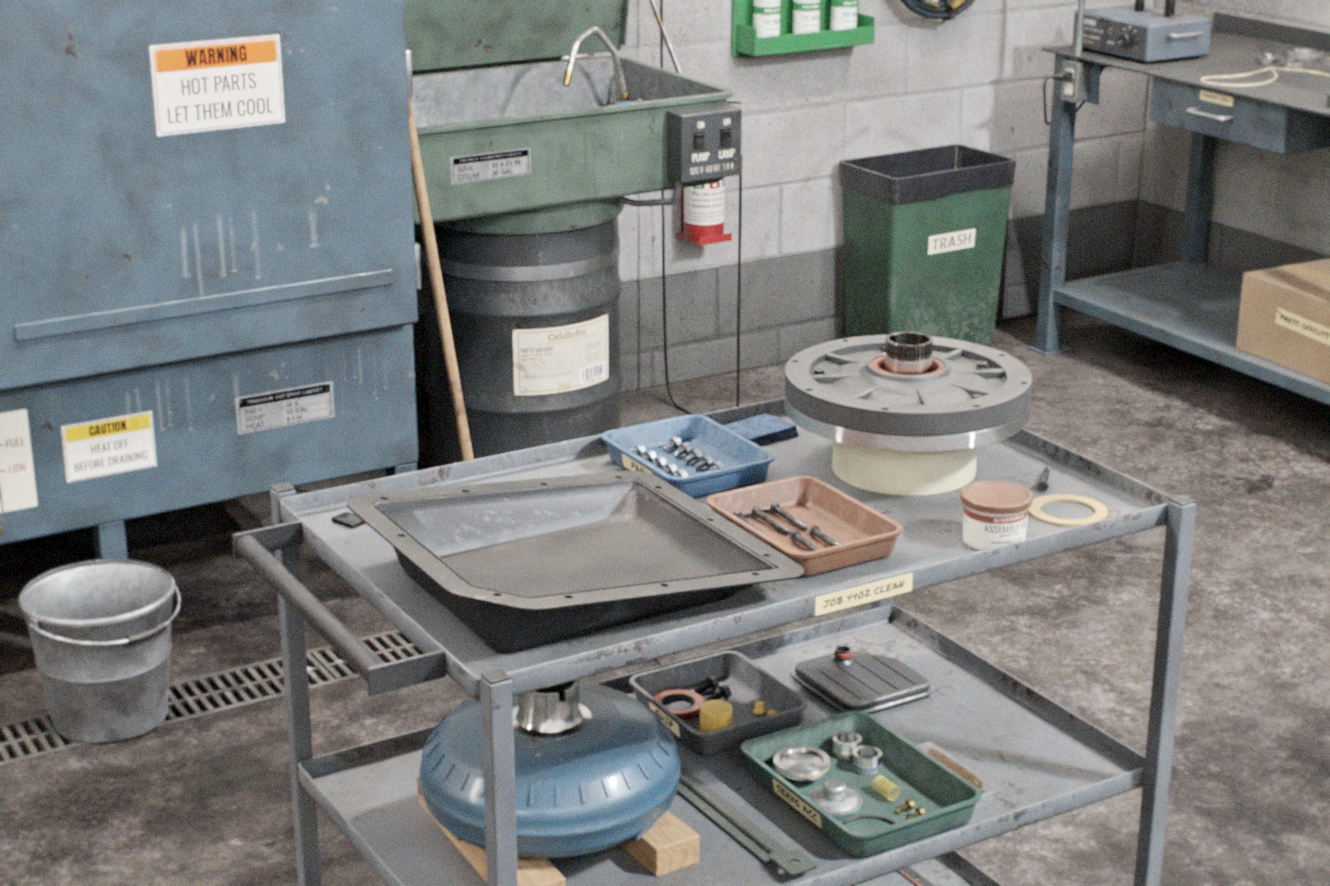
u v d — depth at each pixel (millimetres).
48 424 3840
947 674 2930
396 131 3974
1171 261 6284
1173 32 5416
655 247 5515
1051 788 2632
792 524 2502
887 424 2503
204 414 3993
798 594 2320
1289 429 5332
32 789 3618
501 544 2443
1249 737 3796
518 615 2151
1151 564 4529
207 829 3493
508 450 4791
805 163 5680
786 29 5502
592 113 4524
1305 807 3563
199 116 3766
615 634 2224
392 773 2667
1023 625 4240
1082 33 5531
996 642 4166
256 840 3461
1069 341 6028
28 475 3850
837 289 5873
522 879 2364
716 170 4669
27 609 3692
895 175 5811
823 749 2719
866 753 2681
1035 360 5862
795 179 5679
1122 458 5136
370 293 4049
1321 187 5725
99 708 3733
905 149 5842
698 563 2390
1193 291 5836
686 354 5671
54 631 3667
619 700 2529
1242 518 4774
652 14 5297
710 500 2489
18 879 3349
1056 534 2421
